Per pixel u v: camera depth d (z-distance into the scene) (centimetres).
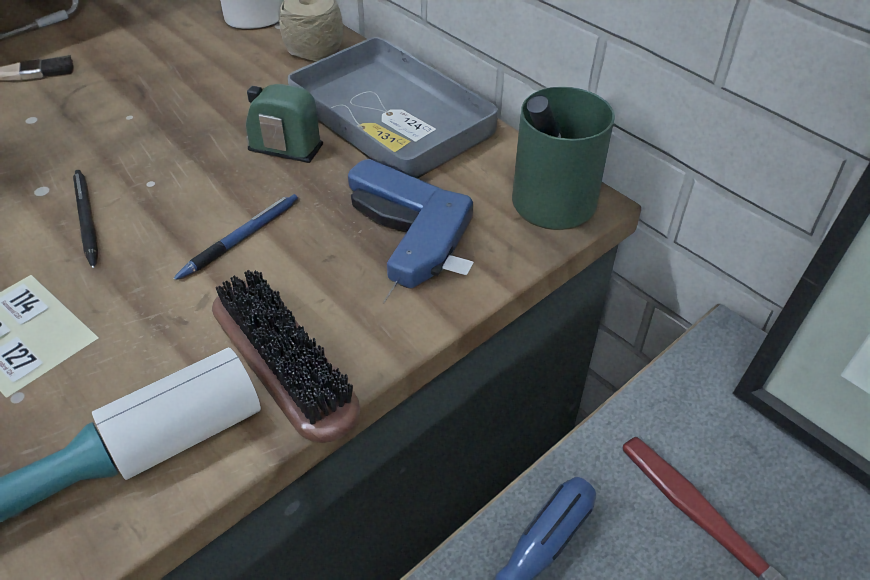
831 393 60.0
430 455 74.9
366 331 63.4
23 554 50.5
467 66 86.9
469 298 66.0
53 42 93.7
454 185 76.1
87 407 58.2
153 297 65.8
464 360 68.6
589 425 63.4
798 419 61.7
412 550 85.9
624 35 68.7
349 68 89.0
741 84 62.5
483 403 76.8
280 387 57.6
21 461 55.1
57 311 64.6
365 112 83.6
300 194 75.0
